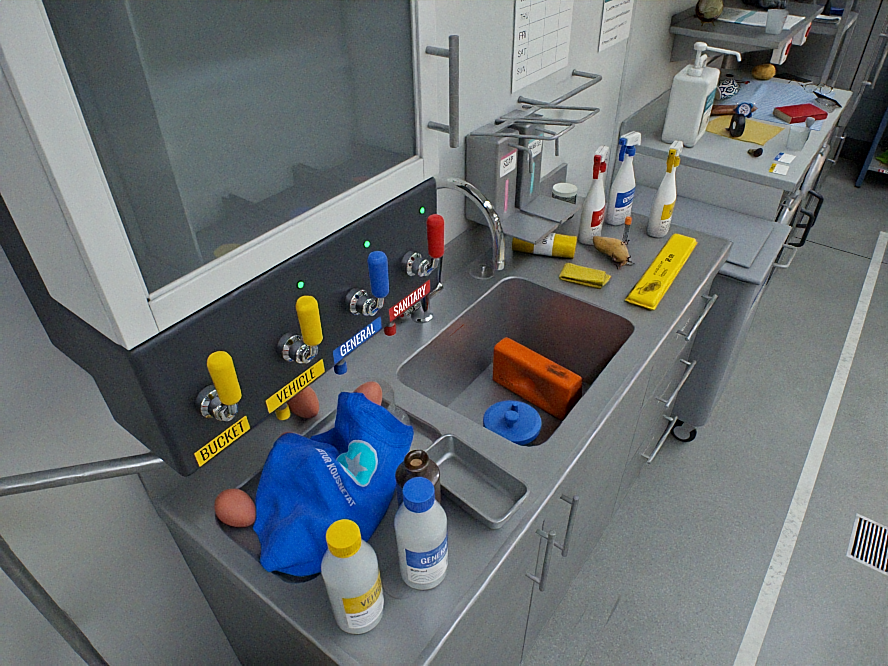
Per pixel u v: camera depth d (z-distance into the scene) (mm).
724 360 1977
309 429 1174
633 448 1745
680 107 2112
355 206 707
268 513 1019
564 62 1677
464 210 1545
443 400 1526
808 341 2759
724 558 1914
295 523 955
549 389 1483
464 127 1409
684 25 2258
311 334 638
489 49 1374
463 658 1060
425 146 772
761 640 1706
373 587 807
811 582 1841
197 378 608
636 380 1281
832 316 2906
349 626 841
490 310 1572
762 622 1747
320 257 691
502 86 1475
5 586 875
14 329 758
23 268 693
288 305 677
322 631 863
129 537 1039
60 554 935
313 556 957
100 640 1068
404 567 886
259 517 1015
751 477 2163
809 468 2188
